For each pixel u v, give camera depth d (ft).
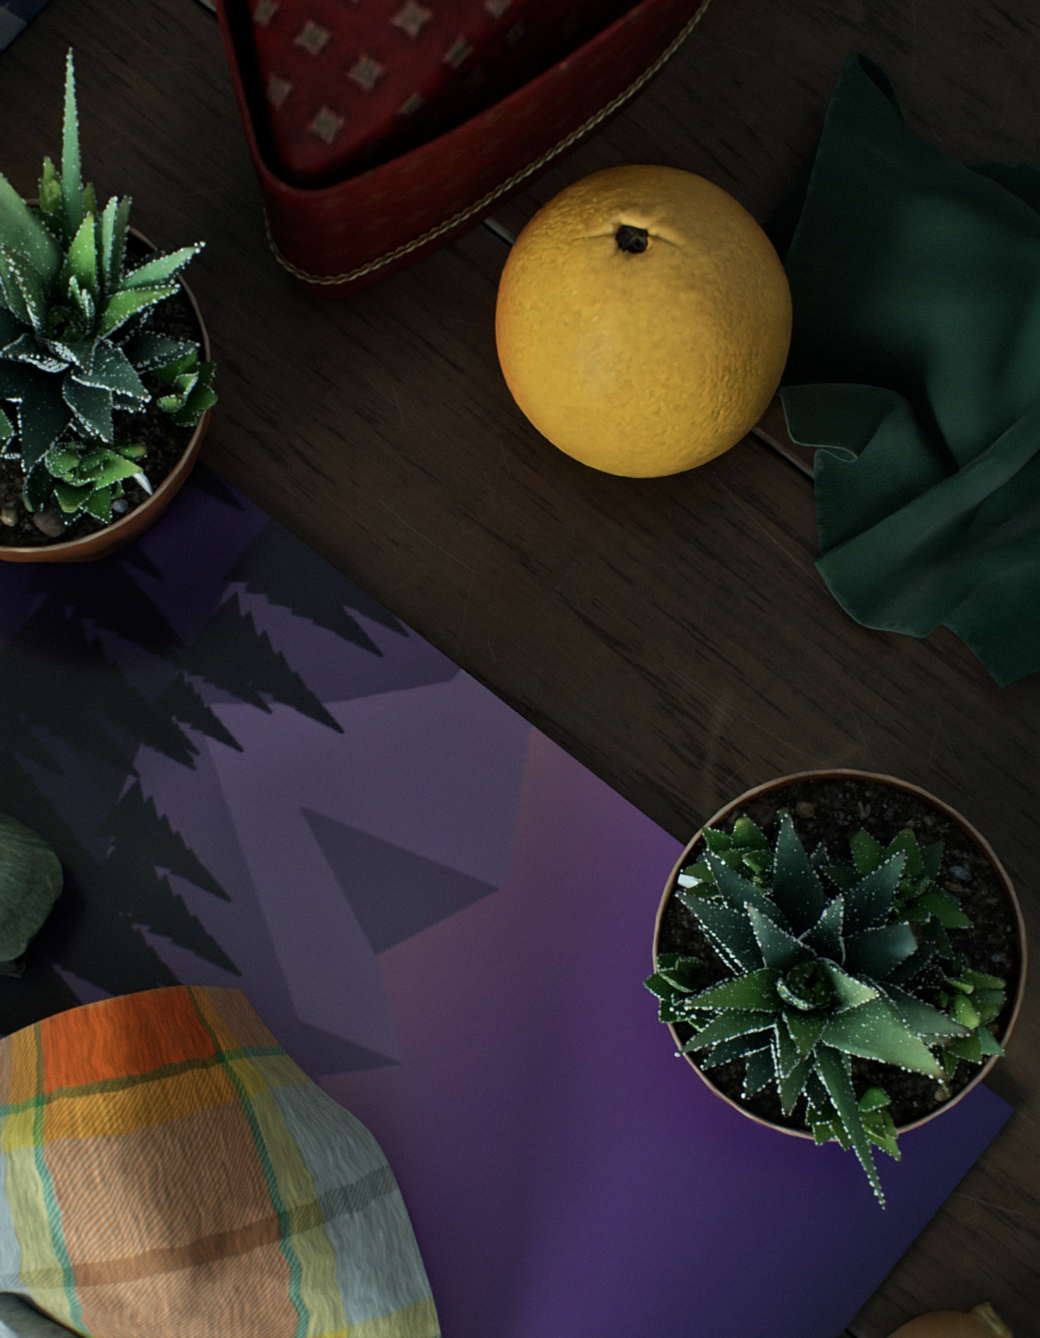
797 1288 3.348
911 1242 3.354
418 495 3.484
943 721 3.445
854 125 3.452
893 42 3.556
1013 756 3.439
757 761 3.440
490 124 3.248
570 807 3.422
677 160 3.538
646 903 3.407
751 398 3.306
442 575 3.471
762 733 3.444
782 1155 3.368
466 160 3.305
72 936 3.405
